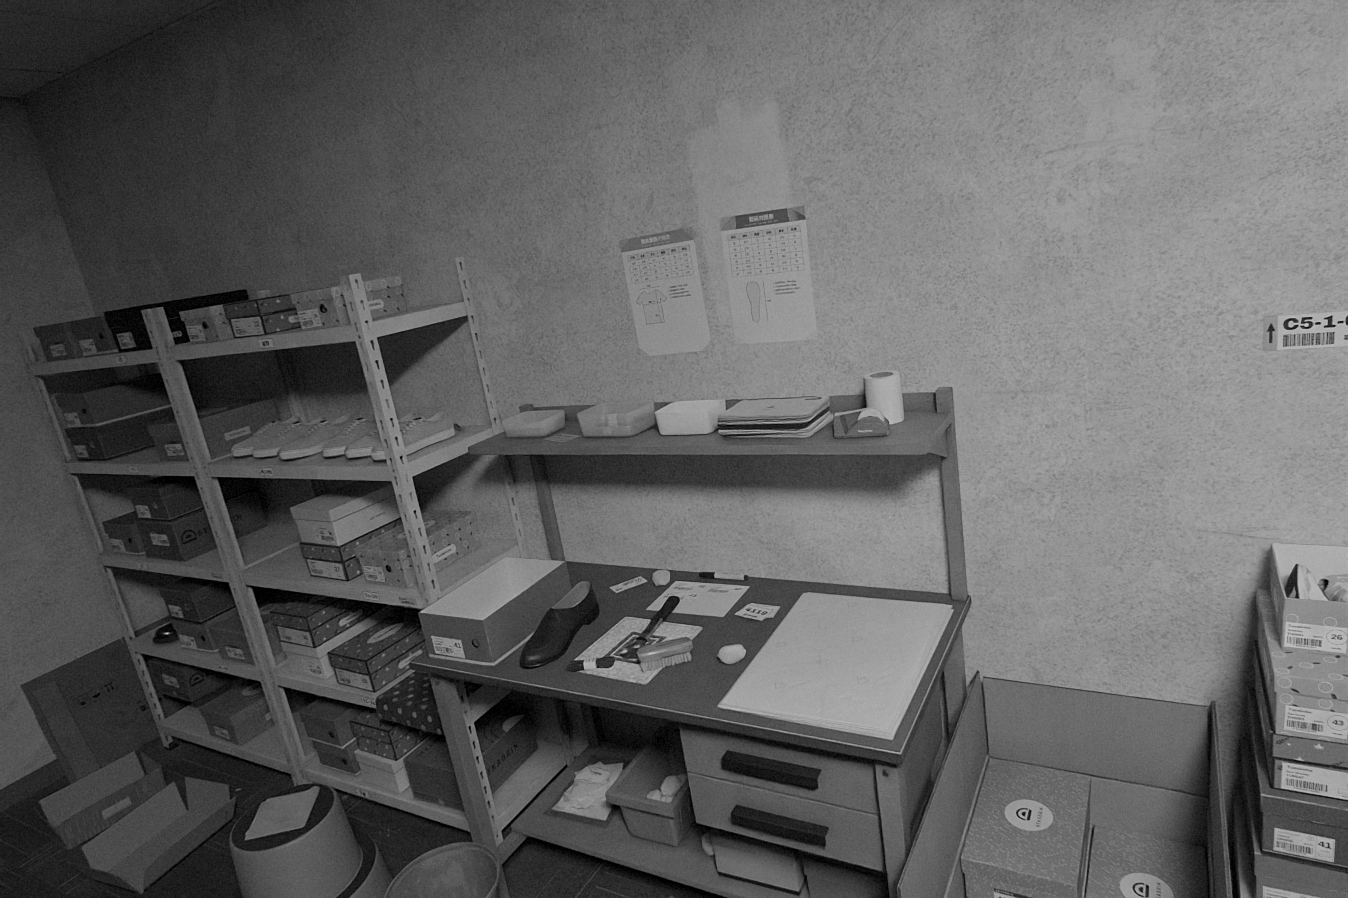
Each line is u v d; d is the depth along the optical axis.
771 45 1.746
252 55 2.511
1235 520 1.586
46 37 2.566
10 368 3.160
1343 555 1.487
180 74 2.700
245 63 2.536
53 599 3.278
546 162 2.109
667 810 2.036
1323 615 1.331
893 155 1.692
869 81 1.672
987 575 1.862
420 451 2.266
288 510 3.146
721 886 1.960
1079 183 1.545
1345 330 1.417
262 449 2.501
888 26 1.625
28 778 3.201
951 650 1.719
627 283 2.096
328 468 2.277
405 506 2.160
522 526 2.536
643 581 2.250
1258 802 1.465
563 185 2.104
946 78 1.602
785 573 2.126
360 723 2.660
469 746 2.108
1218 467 1.573
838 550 2.030
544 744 2.776
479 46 2.103
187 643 3.077
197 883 2.564
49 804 2.970
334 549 2.425
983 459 1.788
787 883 1.900
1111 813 1.859
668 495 2.236
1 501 3.134
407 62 2.231
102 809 2.897
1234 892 1.707
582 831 2.219
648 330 2.108
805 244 1.838
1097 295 1.586
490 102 2.138
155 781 3.026
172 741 3.403
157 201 2.967
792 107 1.763
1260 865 1.419
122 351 2.677
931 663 1.644
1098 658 1.795
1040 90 1.531
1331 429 1.468
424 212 2.361
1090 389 1.642
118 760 3.140
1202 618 1.667
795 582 2.096
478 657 1.928
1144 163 1.486
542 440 2.113
